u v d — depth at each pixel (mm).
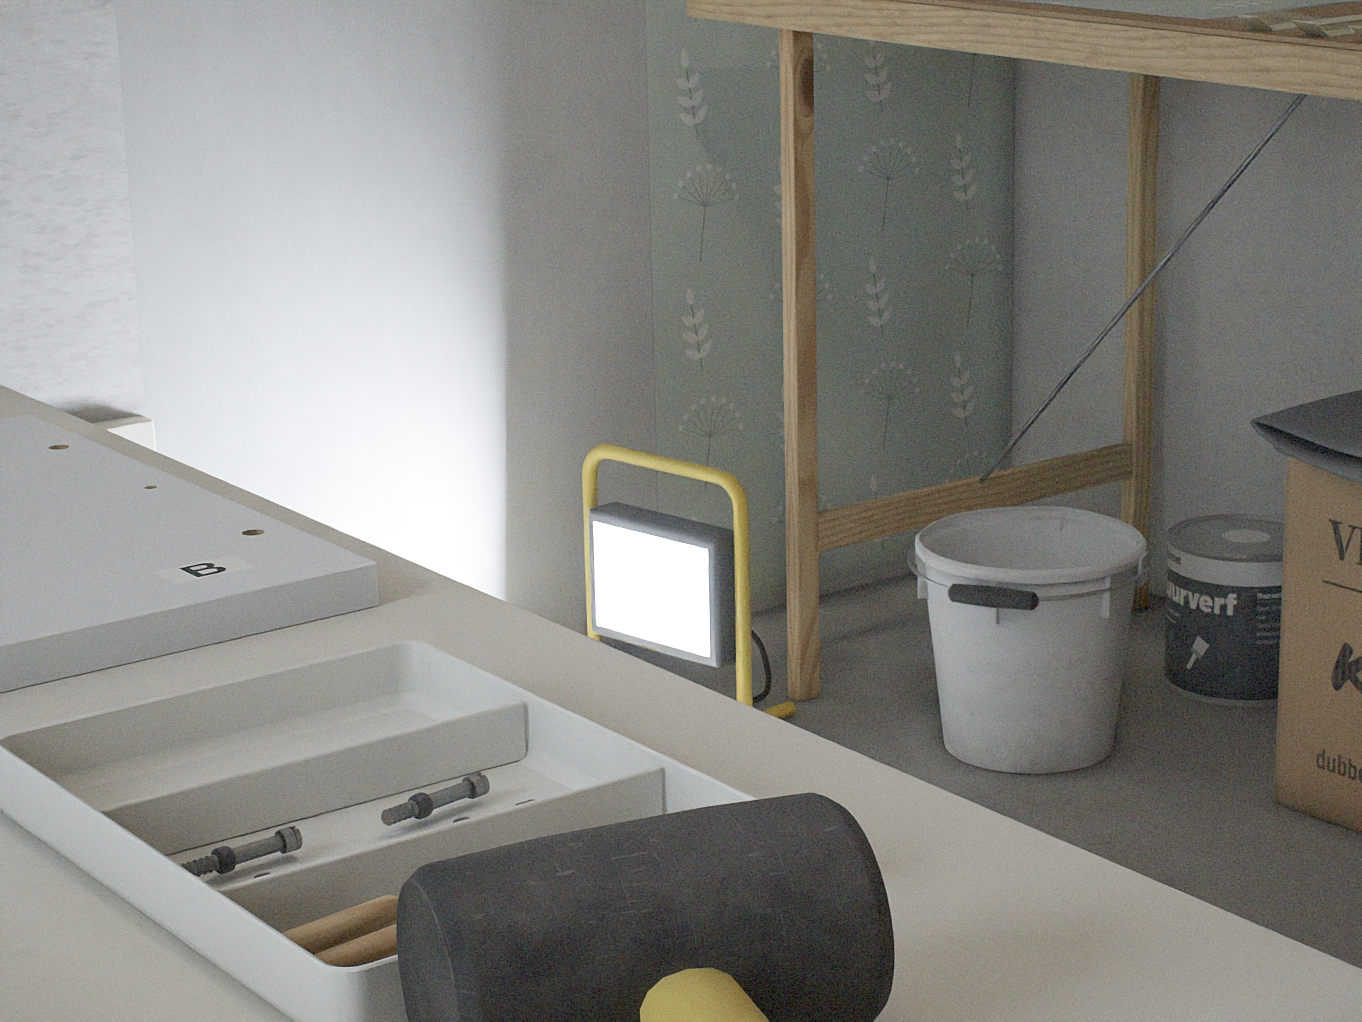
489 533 3141
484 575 3149
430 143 2995
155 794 768
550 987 608
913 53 3352
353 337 2989
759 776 826
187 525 1033
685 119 3180
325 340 2970
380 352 3012
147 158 2810
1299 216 3130
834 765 833
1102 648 2832
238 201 2878
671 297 3219
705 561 2948
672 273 3213
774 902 627
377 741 805
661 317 3217
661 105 3157
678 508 3287
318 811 798
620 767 799
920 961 703
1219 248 3234
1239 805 2771
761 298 3295
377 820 794
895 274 3406
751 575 3372
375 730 864
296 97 2892
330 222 2945
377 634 959
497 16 3011
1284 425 2569
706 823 639
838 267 3352
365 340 2998
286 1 2864
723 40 3188
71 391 2814
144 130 2802
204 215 2859
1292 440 2572
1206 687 3048
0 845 788
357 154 2947
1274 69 2352
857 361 3399
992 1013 675
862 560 3470
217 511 1050
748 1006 605
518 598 3182
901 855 767
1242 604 3007
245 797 784
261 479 2960
